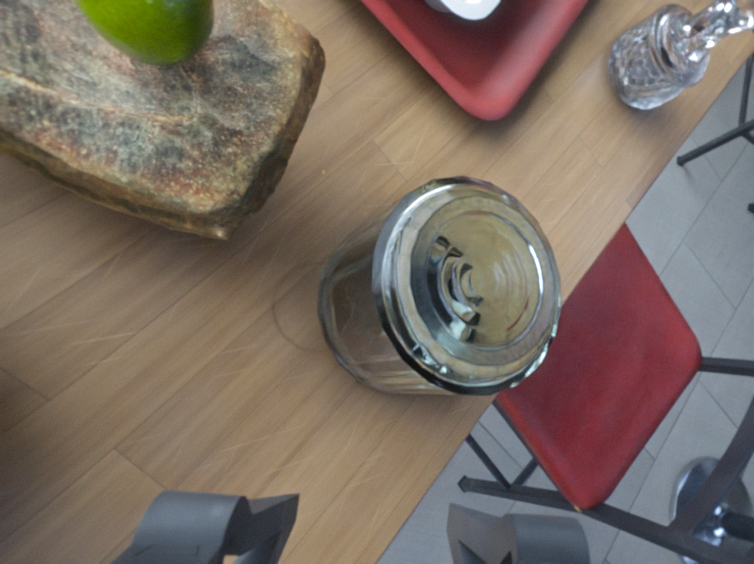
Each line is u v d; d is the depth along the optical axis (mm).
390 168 454
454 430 449
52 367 330
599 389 900
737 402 1796
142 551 131
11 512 316
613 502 1489
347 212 430
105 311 345
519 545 146
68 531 325
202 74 298
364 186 440
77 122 282
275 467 379
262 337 386
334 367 408
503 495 1113
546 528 150
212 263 377
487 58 518
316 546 385
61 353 333
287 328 395
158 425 350
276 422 383
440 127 484
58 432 327
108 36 256
